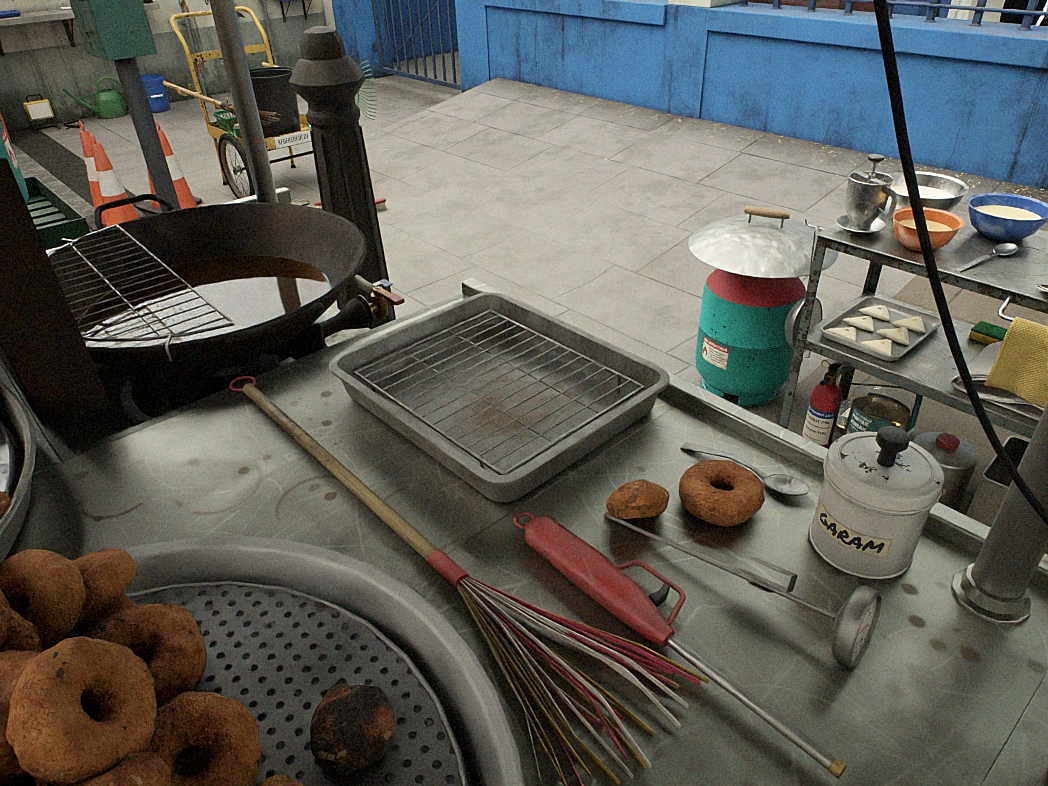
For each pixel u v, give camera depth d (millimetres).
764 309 2216
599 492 643
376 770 415
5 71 5632
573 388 773
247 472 679
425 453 694
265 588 528
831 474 537
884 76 3597
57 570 426
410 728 435
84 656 348
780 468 662
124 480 674
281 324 791
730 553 580
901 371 1887
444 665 466
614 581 531
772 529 600
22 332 701
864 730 456
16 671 355
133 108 3250
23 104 5660
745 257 2126
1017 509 481
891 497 506
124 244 1012
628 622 514
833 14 3791
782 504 624
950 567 561
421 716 441
